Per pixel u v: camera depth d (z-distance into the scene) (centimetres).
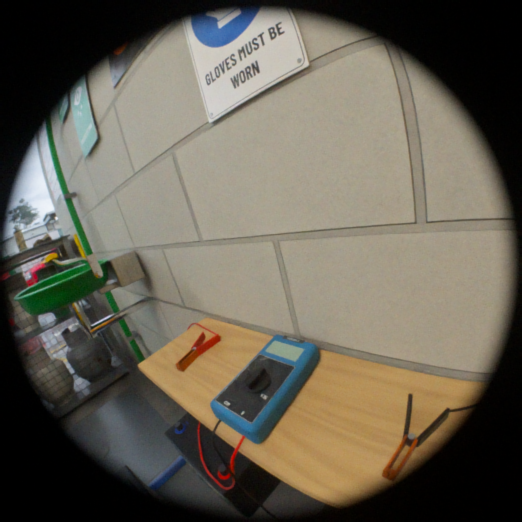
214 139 35.7
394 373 29.3
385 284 28.0
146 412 128.9
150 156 48.8
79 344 154.5
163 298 76.9
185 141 40.0
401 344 29.6
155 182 51.5
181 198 47.5
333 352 36.5
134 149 52.0
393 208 24.0
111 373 169.1
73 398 145.9
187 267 57.6
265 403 26.7
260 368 30.9
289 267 36.7
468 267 21.3
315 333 38.9
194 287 59.6
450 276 22.8
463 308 22.9
